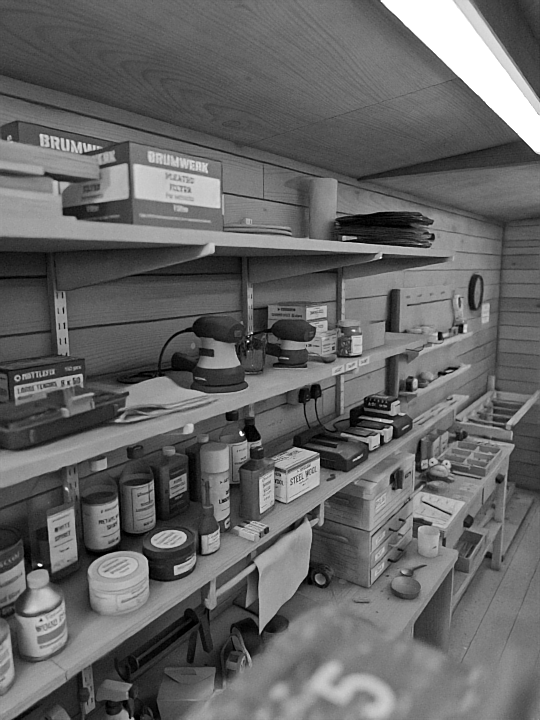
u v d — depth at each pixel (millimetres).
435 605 2061
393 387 2575
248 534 1169
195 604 1548
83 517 1101
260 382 1153
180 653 1472
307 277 1899
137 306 1282
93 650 828
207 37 910
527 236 4139
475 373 3904
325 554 1845
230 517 1277
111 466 1258
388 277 2477
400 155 1835
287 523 1263
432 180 2315
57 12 792
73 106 1099
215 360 1056
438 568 1881
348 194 2096
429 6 611
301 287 1872
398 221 1591
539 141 1250
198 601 1558
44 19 808
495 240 4065
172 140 1328
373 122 1451
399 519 1923
